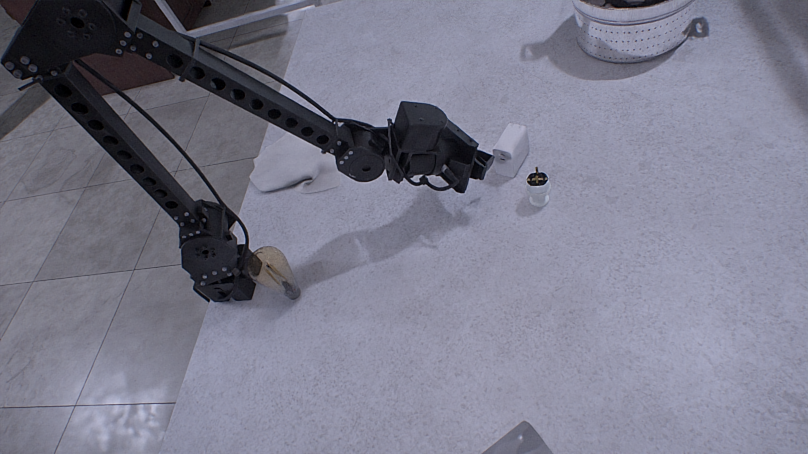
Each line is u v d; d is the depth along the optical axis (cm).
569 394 65.9
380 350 77.8
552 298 74.3
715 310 66.6
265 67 289.1
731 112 84.1
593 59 101.6
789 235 69.5
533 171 89.4
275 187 105.9
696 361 63.7
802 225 69.7
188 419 80.8
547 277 76.6
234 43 318.1
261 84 65.2
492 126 99.0
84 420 181.0
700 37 96.3
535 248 80.1
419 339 76.9
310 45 138.5
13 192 291.0
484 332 74.4
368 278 86.5
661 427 60.7
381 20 135.0
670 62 94.8
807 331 62.0
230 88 61.9
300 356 81.4
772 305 64.9
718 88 87.9
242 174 237.3
